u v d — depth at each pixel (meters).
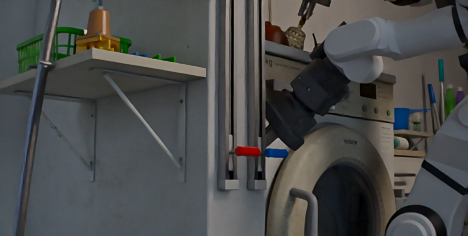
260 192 1.018
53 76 0.929
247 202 0.993
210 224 0.928
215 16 0.971
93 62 0.825
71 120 1.268
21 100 1.429
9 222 1.377
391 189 1.459
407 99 2.886
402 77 2.866
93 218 1.174
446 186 1.147
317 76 1.015
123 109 1.121
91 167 1.184
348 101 1.418
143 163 1.060
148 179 1.046
